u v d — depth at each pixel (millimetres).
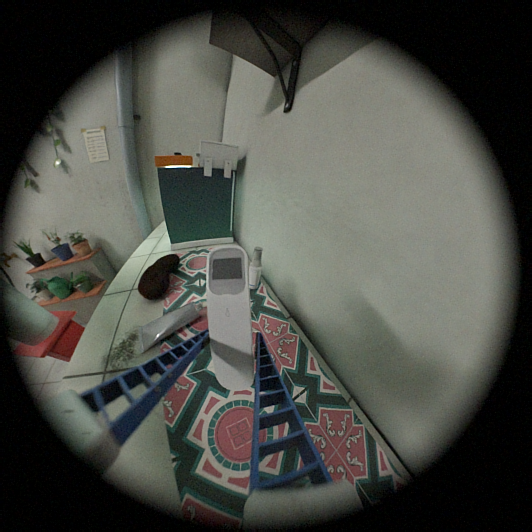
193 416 72
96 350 78
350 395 111
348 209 109
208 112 396
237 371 73
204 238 419
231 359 75
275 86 105
